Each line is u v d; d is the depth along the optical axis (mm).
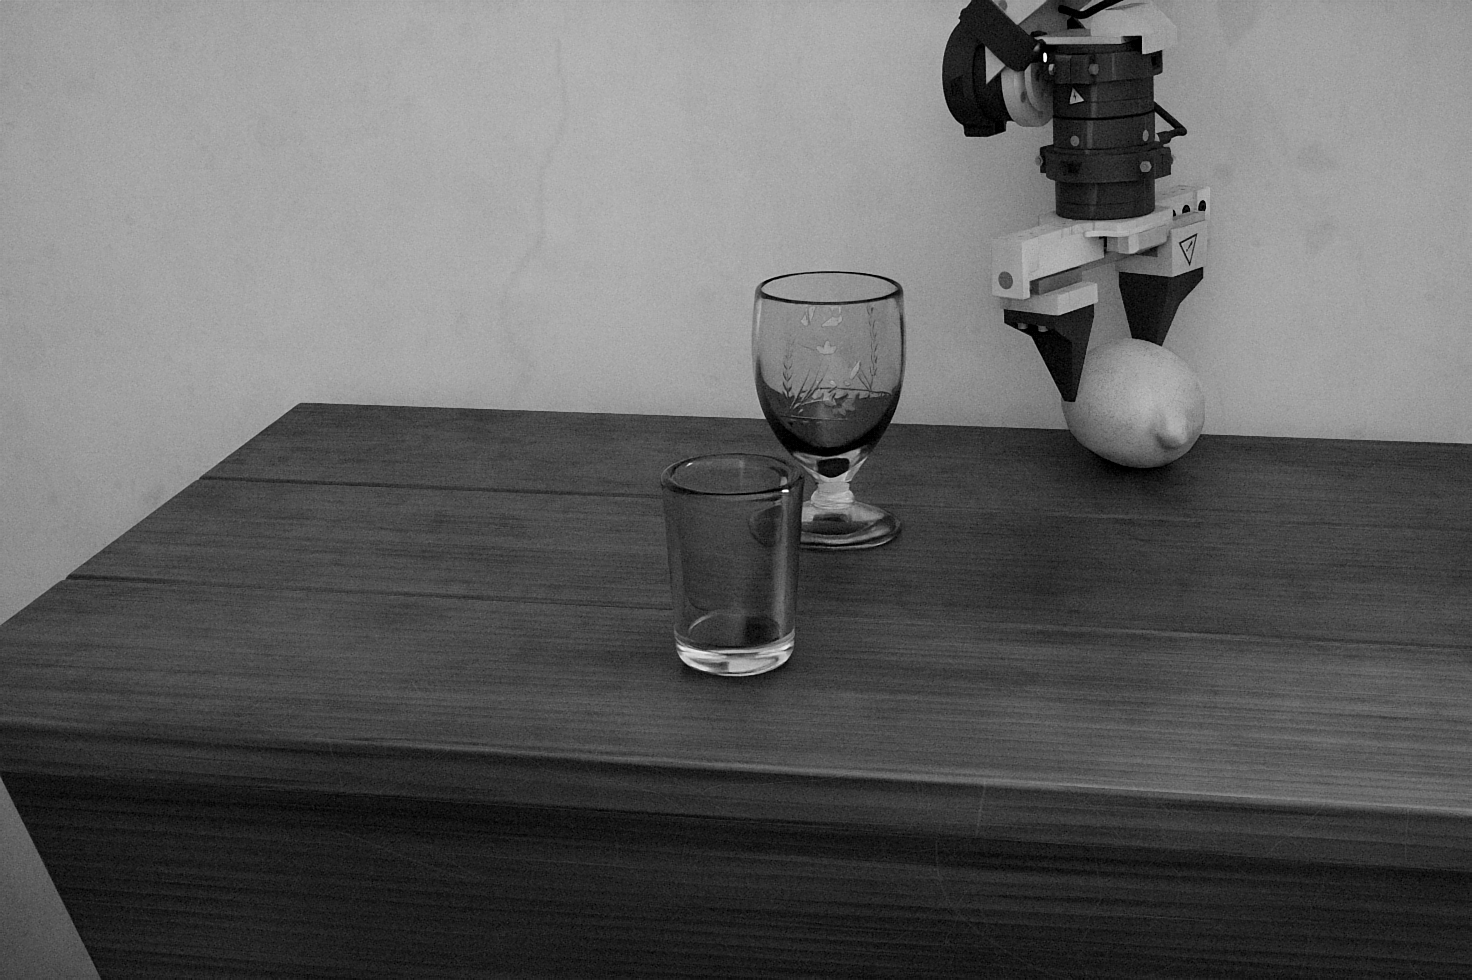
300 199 1411
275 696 912
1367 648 946
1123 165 1148
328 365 1447
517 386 1427
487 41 1355
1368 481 1176
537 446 1264
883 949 902
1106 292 1337
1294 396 1337
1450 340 1309
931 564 1058
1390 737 856
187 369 1466
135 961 984
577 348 1411
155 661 952
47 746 897
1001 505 1146
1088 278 1336
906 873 879
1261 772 827
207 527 1129
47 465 1510
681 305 1389
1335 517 1119
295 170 1405
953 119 1319
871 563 1061
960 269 1349
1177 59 1283
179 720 889
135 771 893
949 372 1372
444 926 939
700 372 1401
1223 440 1256
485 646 963
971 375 1370
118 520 1514
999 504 1147
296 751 876
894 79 1317
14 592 1549
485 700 905
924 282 1355
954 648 953
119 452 1497
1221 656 940
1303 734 860
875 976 911
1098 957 884
